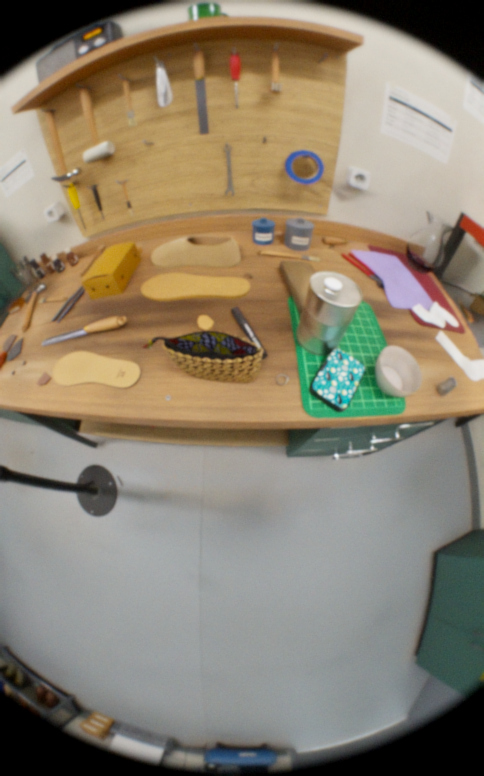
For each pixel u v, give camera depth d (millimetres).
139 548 936
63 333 456
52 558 819
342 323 318
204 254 518
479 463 891
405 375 357
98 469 1129
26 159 222
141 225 630
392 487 1037
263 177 480
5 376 418
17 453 1159
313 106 238
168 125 303
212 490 1103
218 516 1036
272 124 314
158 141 347
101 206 486
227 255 513
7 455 1142
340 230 615
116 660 475
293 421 348
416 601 621
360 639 566
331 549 913
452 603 383
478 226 300
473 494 870
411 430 660
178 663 540
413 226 530
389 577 766
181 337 333
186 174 465
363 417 343
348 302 292
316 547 928
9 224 422
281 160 421
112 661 460
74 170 331
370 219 564
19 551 777
